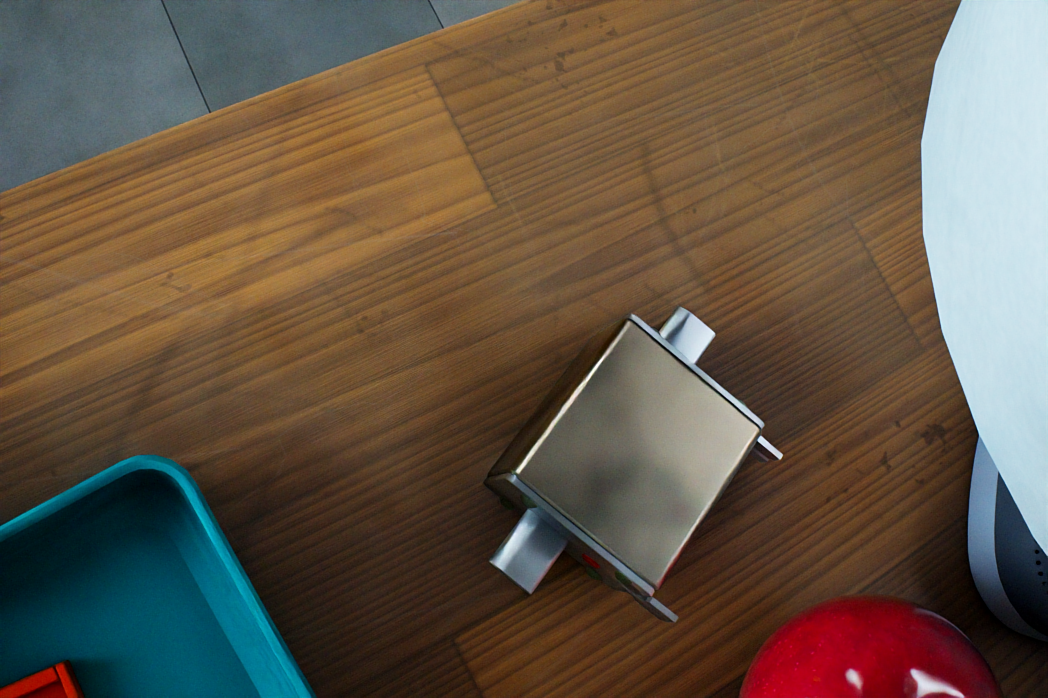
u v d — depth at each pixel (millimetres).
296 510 229
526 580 221
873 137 306
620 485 220
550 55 286
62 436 220
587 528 215
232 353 237
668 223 278
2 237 231
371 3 1300
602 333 246
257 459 230
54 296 230
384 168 262
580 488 218
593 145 280
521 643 232
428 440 242
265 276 245
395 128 266
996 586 256
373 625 225
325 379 241
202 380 233
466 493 240
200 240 243
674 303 271
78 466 219
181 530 216
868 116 309
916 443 276
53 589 206
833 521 262
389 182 261
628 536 217
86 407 224
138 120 1169
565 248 268
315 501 231
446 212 263
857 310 285
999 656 262
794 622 219
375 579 228
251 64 1230
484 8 1341
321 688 217
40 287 229
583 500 217
